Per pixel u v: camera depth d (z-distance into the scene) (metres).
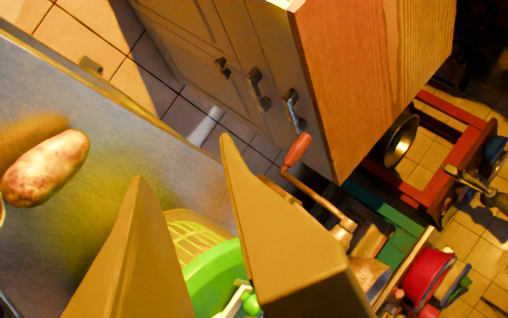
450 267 3.126
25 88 0.516
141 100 1.921
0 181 0.550
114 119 0.625
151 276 0.155
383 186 3.597
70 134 0.556
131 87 1.852
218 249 0.687
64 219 0.649
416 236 2.819
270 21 1.075
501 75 3.087
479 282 3.280
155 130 0.689
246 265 0.120
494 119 2.957
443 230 3.450
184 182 0.798
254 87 1.348
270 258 0.117
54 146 0.543
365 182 3.748
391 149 3.594
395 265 2.808
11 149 0.540
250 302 0.718
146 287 0.150
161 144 0.712
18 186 0.518
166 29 1.601
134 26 1.723
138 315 0.140
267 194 0.136
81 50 1.620
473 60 3.169
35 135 0.553
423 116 3.624
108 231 0.724
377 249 3.251
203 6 1.257
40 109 0.541
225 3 1.159
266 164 2.878
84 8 1.553
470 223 3.397
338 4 1.081
